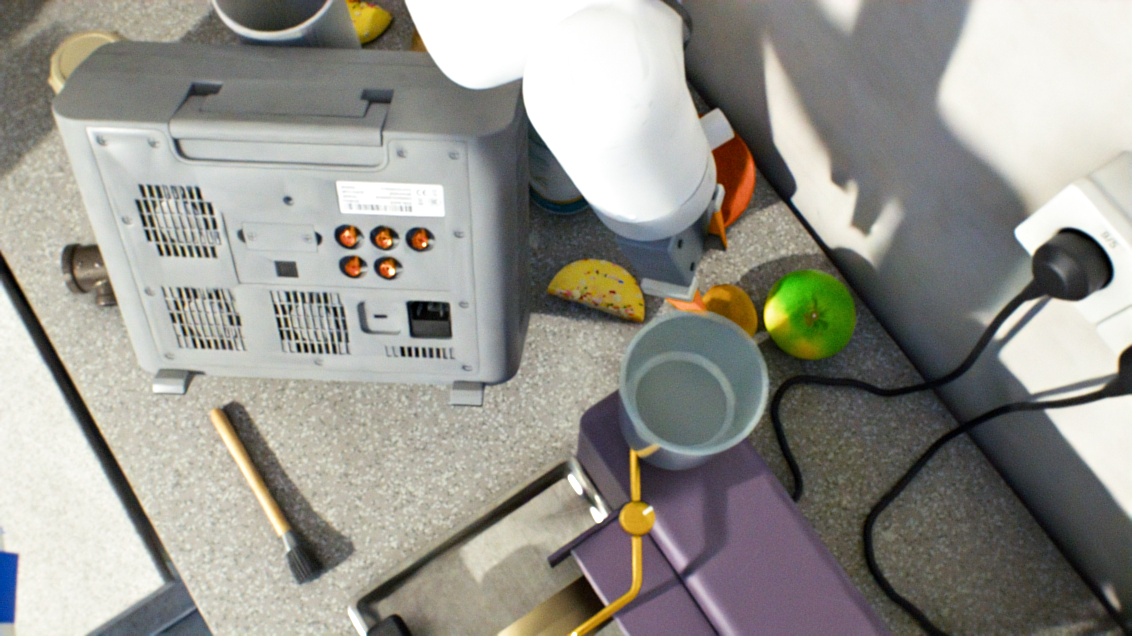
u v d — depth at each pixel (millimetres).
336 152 644
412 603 773
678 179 495
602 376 843
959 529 815
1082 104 522
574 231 881
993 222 650
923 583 801
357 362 752
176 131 631
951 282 739
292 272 702
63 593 781
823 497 819
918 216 727
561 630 620
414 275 701
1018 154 590
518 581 780
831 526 812
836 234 860
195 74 671
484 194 657
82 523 797
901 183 721
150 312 727
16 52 917
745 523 614
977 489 825
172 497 804
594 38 441
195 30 928
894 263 799
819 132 784
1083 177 553
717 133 534
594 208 535
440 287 707
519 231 723
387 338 737
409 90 663
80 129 634
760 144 890
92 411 823
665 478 621
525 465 820
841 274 896
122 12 932
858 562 805
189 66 682
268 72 677
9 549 789
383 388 835
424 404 832
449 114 645
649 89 430
